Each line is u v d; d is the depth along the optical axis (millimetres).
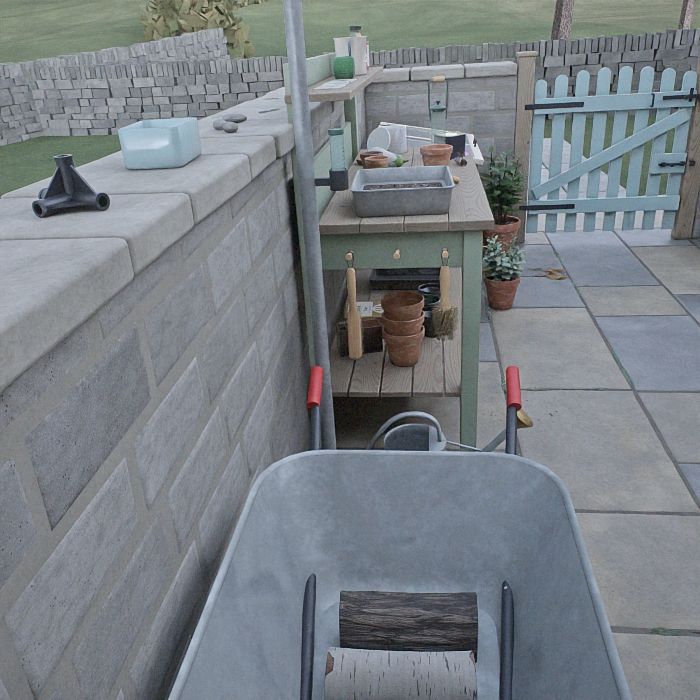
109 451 876
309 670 1176
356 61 2447
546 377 2824
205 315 1253
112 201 1046
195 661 944
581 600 1027
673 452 2288
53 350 750
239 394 1462
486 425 2510
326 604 1325
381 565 1356
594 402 2616
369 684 1097
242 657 1049
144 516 987
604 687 892
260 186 1660
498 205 4218
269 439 1746
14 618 676
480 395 2719
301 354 2180
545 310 3487
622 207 4405
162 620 1048
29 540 705
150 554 1005
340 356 2480
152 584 1011
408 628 1194
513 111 4229
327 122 2730
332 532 1372
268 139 1622
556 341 3140
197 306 1210
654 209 4388
